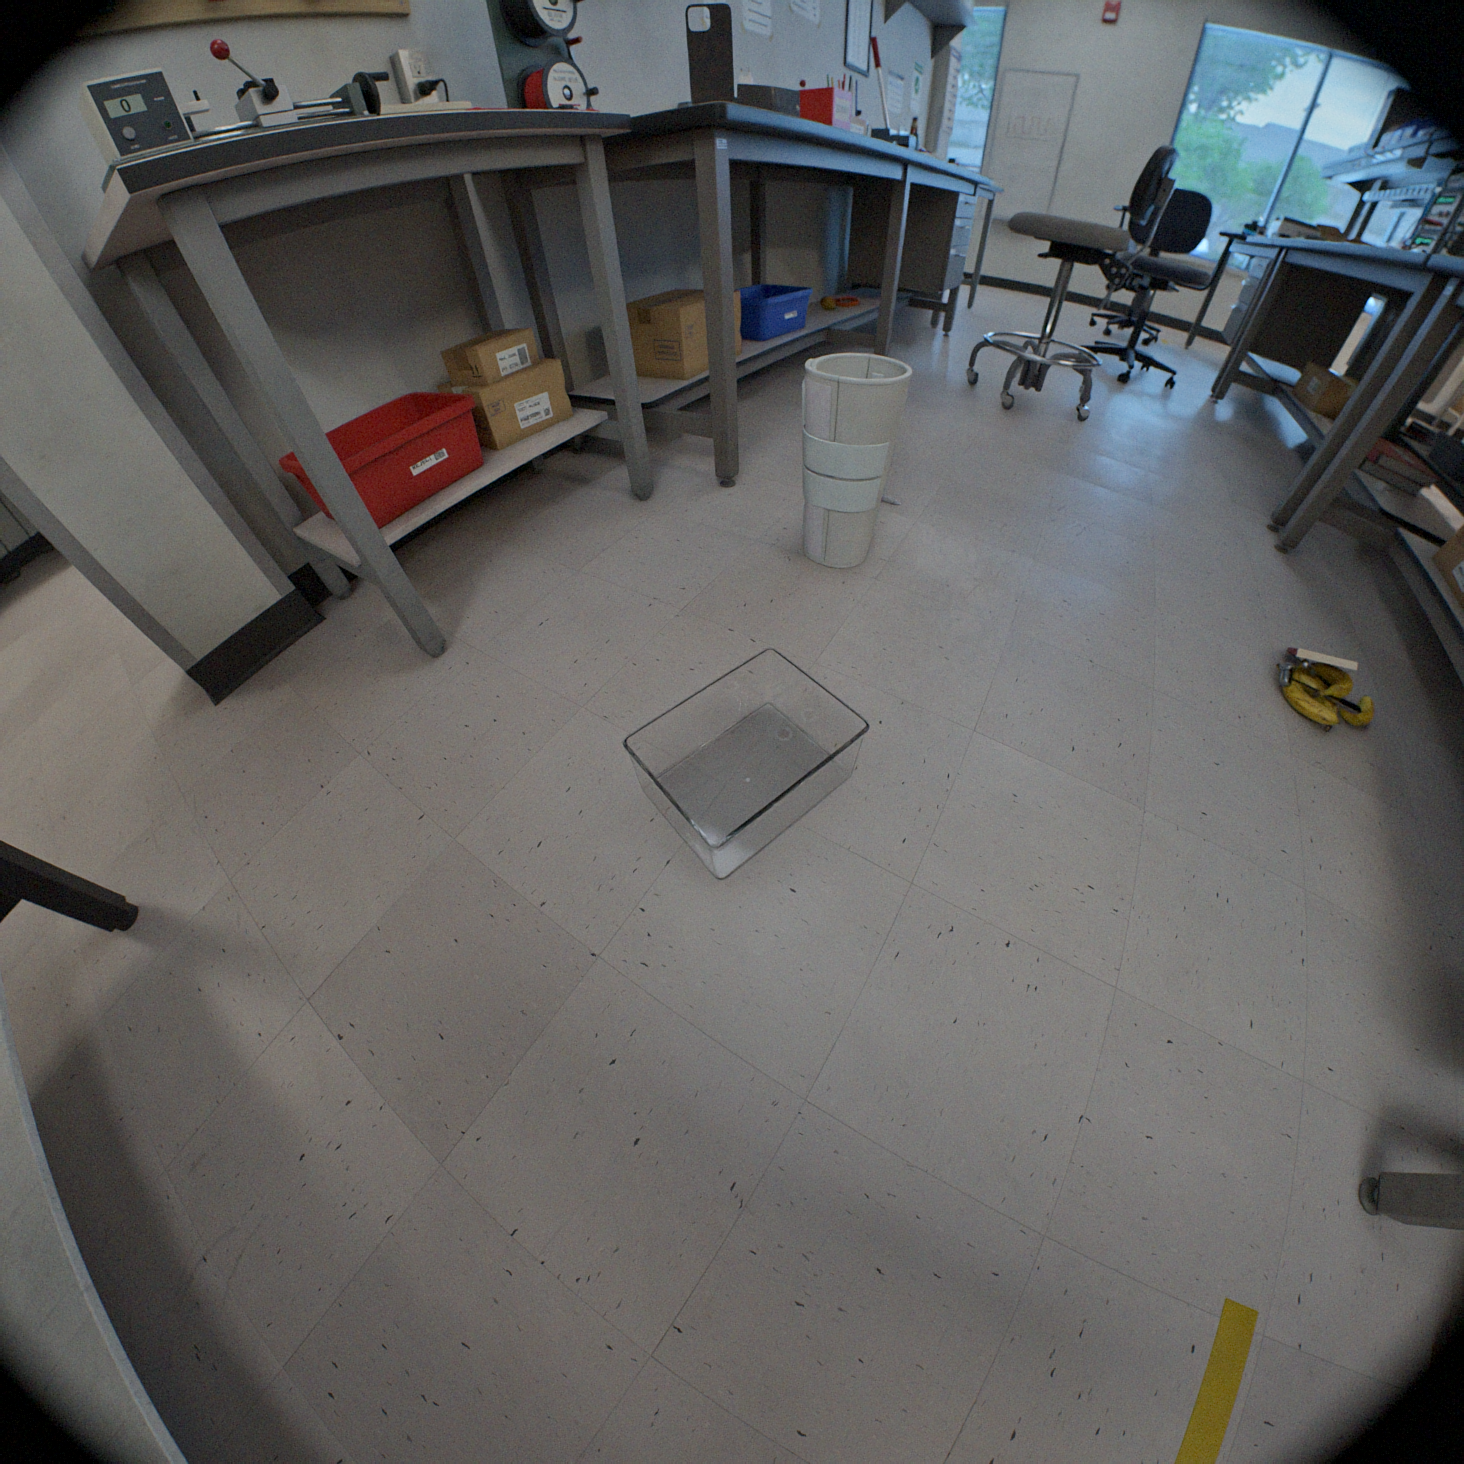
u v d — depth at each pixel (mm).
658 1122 488
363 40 567
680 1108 497
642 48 976
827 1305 375
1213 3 1606
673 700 850
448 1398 319
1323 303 1473
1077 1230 388
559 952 606
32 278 390
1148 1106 449
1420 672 822
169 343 591
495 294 1043
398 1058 526
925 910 616
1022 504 1229
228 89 473
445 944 613
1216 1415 251
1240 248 1990
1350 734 730
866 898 631
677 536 1165
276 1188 427
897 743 776
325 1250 394
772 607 987
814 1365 342
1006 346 1698
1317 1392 233
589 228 780
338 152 413
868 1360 341
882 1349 346
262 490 843
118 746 864
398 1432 293
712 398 1120
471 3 645
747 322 1591
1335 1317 271
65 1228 228
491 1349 351
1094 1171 419
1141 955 553
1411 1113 369
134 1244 362
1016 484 1301
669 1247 414
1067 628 925
